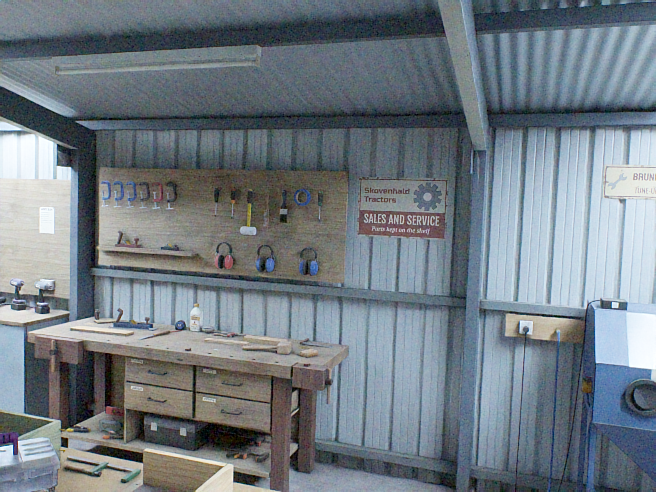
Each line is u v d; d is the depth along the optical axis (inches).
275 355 143.96
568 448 134.21
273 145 164.86
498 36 106.87
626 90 124.82
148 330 166.58
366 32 104.48
